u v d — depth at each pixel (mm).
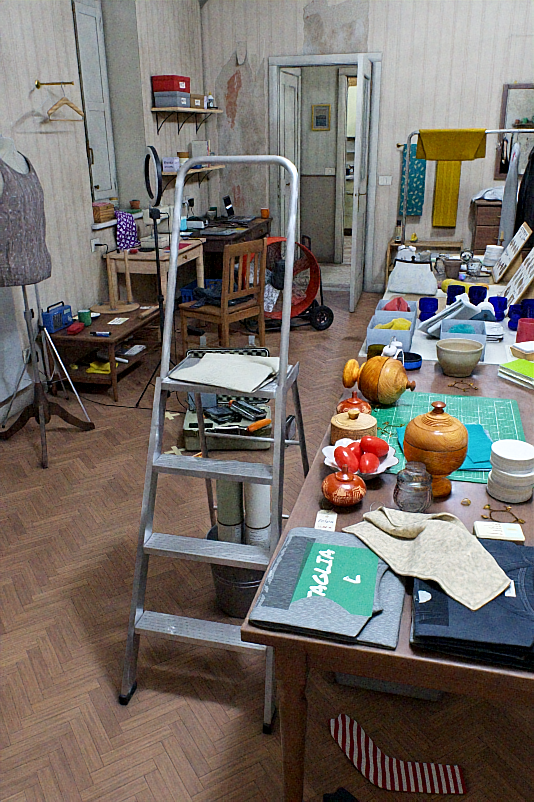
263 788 1746
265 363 2037
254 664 2152
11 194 3069
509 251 3969
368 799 1713
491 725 1920
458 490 1648
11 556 2721
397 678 1226
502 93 6091
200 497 3139
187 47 6236
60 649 2227
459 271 4040
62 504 3097
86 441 3726
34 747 1872
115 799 1723
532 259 3253
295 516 1547
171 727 1929
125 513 3016
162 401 1984
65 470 3409
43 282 4302
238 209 7075
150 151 3436
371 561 1353
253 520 2266
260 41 6436
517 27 5881
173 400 4278
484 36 5967
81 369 4397
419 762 1811
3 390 3900
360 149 5801
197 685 2074
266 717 1898
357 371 2174
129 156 5630
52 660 2181
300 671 1264
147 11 5394
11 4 3776
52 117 4249
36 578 2584
